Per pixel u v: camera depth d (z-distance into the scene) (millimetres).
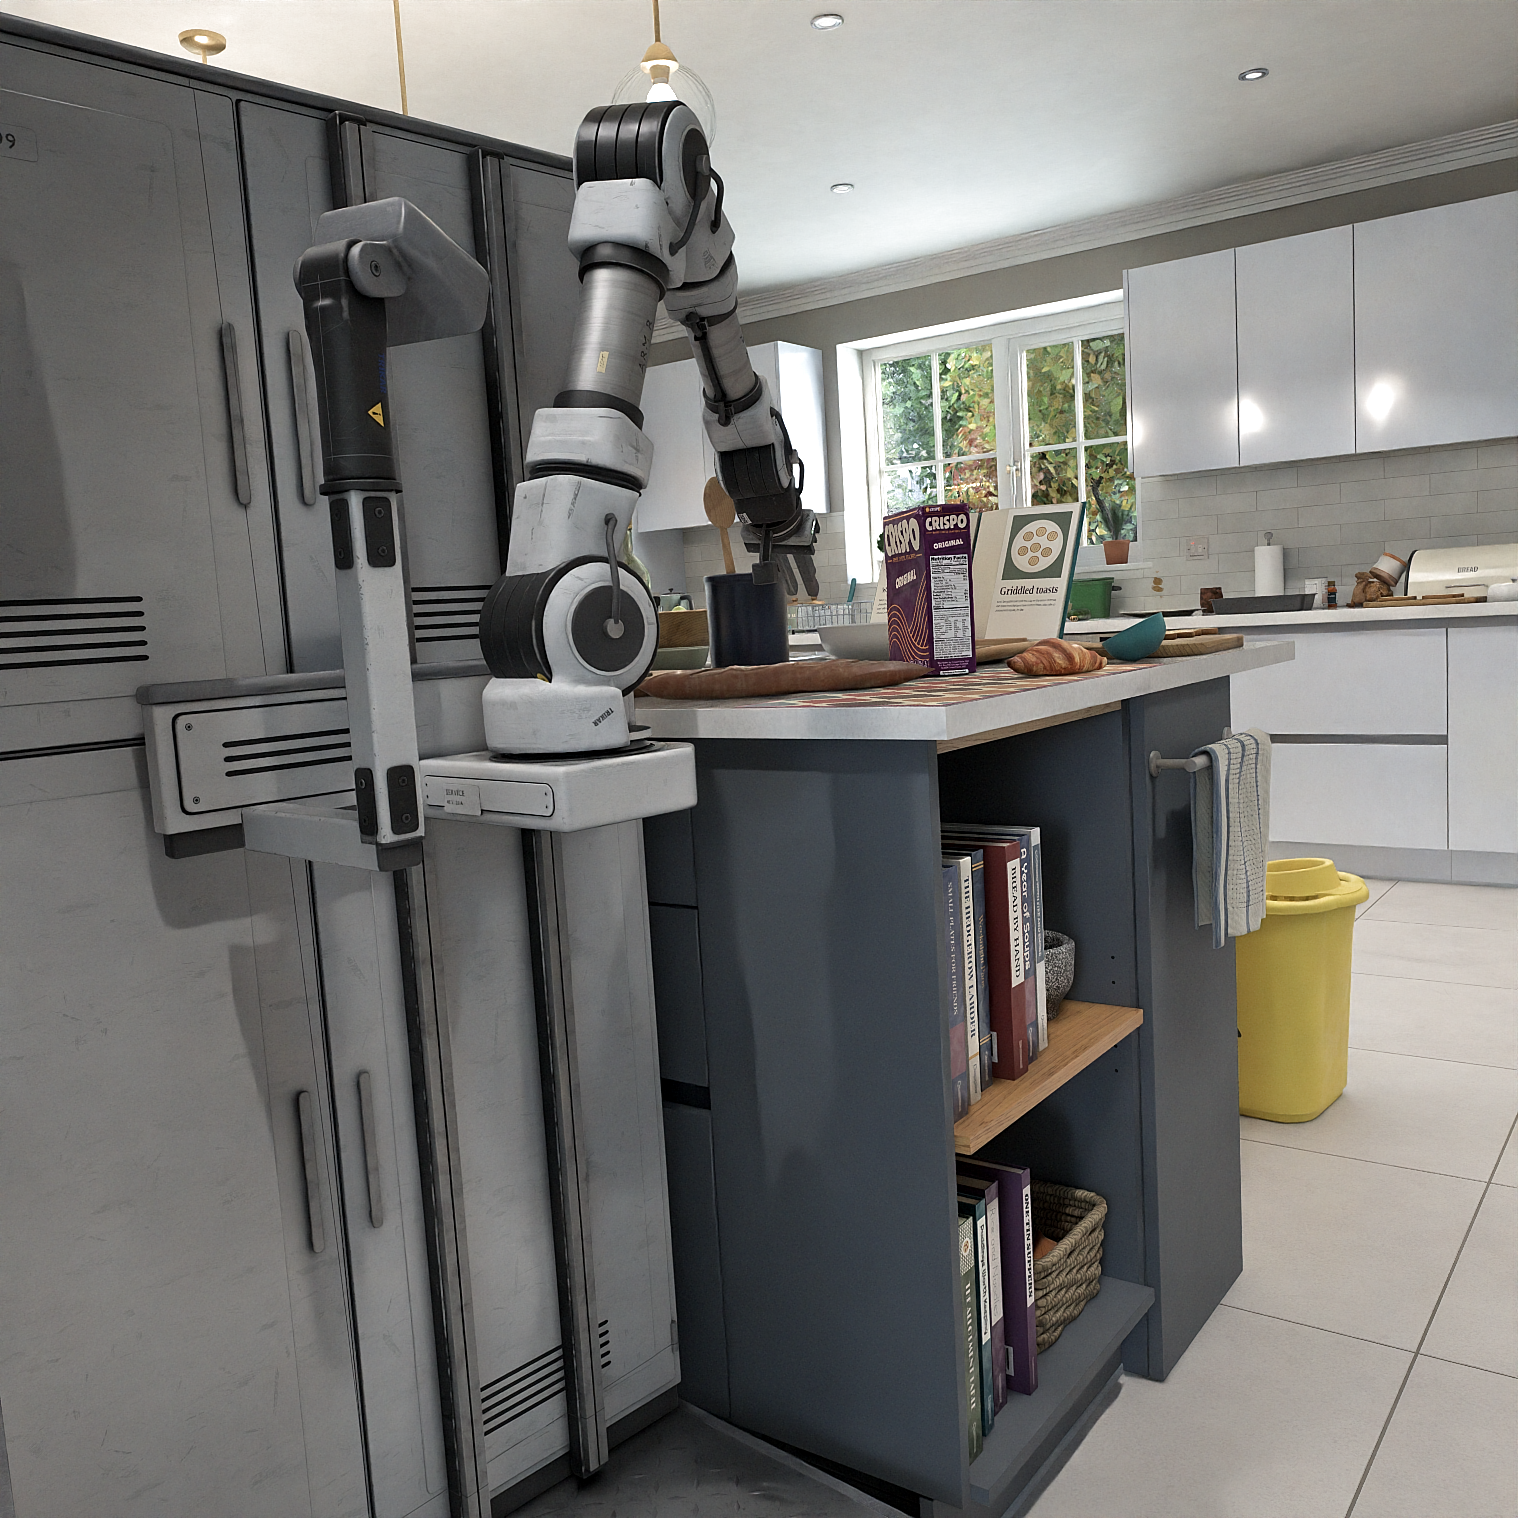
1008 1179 1485
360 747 871
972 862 1404
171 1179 1055
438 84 3633
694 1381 1543
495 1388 1287
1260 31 3609
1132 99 4052
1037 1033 1543
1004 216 5214
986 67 3742
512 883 1283
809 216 5059
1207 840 1732
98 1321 1018
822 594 6379
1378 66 3907
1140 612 5008
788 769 1361
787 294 6215
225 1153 1086
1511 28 3689
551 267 1293
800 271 5873
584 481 1065
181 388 1042
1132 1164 1715
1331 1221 2161
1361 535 4974
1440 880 4462
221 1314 1088
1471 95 4192
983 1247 1421
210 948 1072
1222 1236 1936
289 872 1120
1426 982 3391
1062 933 1733
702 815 1434
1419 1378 1726
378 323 853
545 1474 1345
